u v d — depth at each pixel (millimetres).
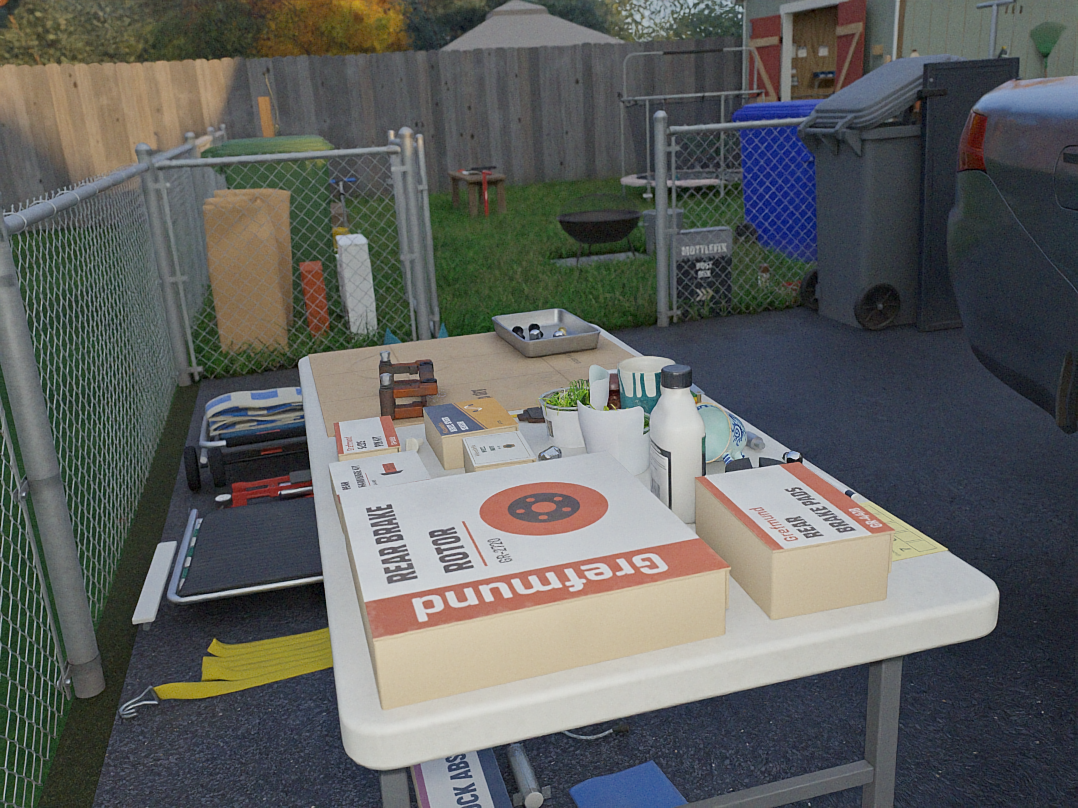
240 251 4319
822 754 1750
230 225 4461
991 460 3027
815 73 12702
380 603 770
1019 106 2330
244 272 4520
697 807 993
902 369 4019
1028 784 1653
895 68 4609
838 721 1837
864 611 840
